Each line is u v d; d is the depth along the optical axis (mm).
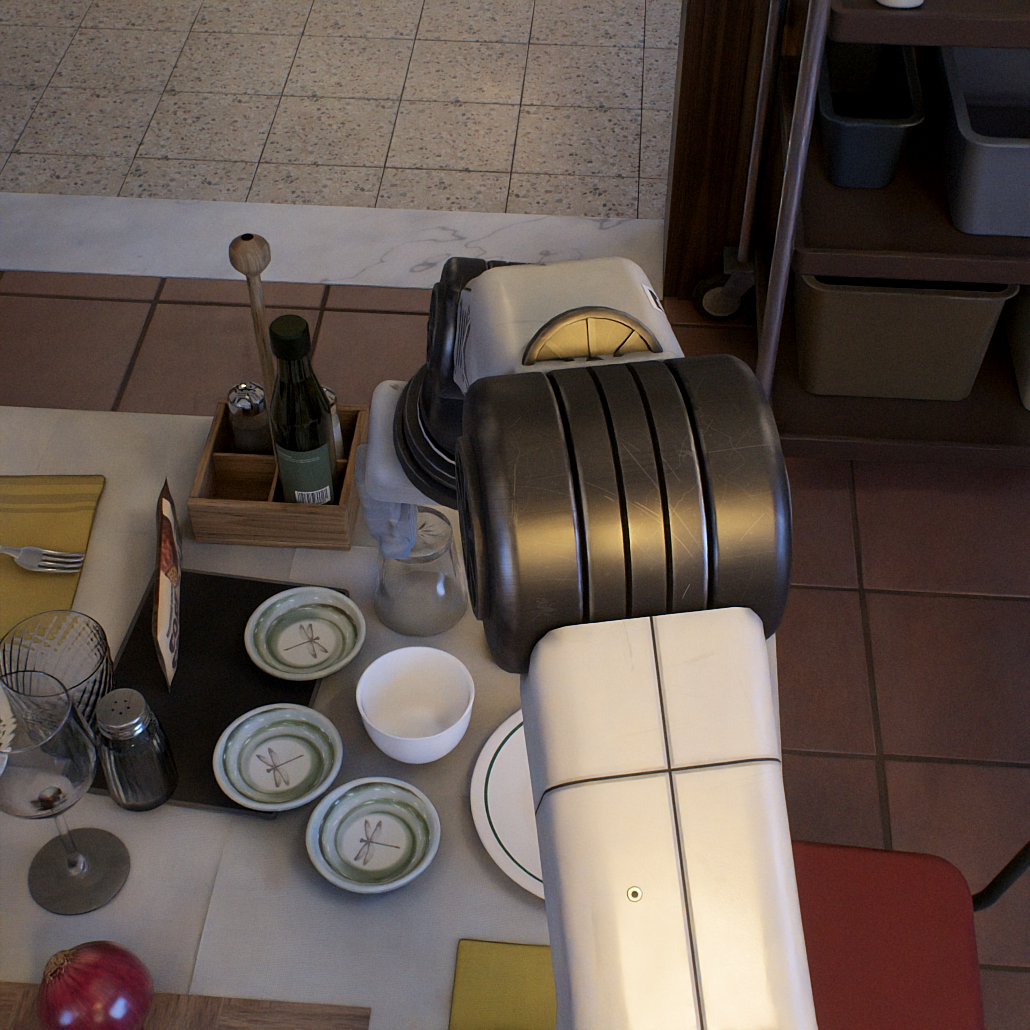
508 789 1165
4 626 1286
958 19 1789
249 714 1195
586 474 339
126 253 2889
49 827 1156
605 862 339
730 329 2734
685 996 338
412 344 2707
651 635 345
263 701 1233
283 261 2870
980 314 2229
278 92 3282
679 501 340
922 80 2377
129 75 3332
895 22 1798
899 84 2198
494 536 339
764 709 348
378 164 3093
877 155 2128
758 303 2507
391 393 662
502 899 1113
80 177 3066
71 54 3395
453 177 3061
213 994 1063
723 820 342
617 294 413
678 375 359
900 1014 1359
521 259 2871
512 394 352
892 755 2105
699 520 341
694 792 343
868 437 2312
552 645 344
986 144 1970
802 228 2113
